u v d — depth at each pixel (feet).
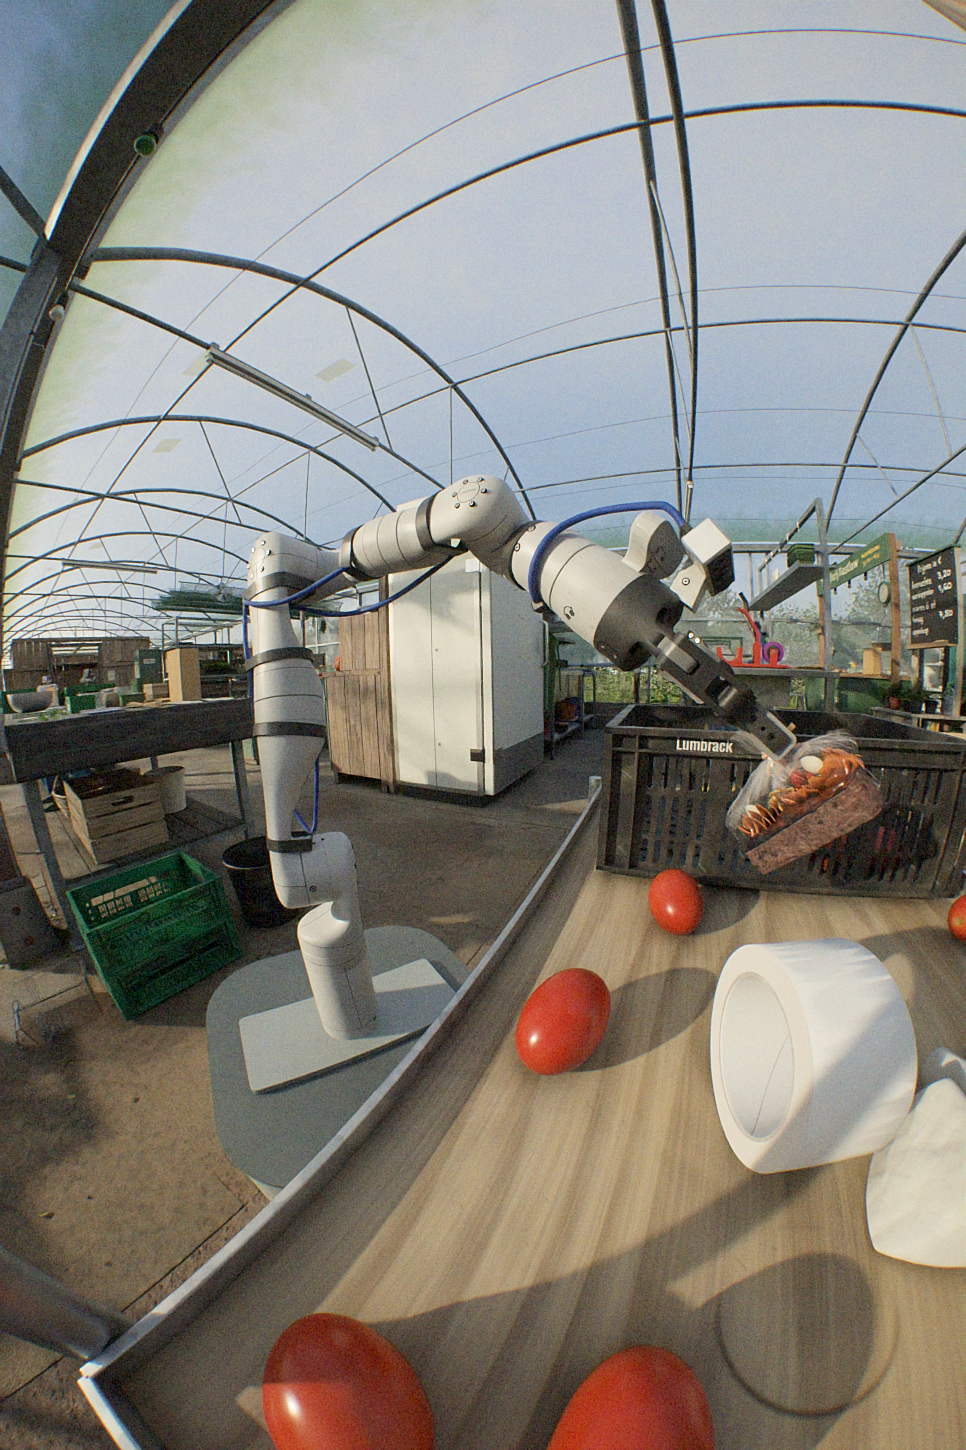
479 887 4.845
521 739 8.915
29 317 1.507
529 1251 0.264
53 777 5.485
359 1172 0.376
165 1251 0.686
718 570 0.756
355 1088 1.290
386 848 6.031
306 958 1.484
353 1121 0.428
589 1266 0.234
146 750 3.554
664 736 1.178
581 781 9.627
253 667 1.474
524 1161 0.403
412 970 2.079
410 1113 0.492
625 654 0.882
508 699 8.103
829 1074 0.255
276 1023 1.575
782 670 5.048
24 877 2.645
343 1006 1.501
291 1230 0.267
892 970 0.603
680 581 0.831
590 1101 0.503
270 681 1.426
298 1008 1.702
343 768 9.563
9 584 11.847
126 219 1.564
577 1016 0.575
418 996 1.867
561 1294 0.202
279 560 1.437
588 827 1.779
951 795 0.736
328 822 7.105
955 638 5.336
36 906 2.554
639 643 0.861
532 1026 0.579
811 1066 0.270
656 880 1.039
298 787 1.488
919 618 6.675
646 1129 0.431
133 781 4.517
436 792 8.386
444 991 1.910
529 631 9.093
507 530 1.098
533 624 9.345
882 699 7.631
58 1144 0.965
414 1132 0.455
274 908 3.780
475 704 7.538
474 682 7.480
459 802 8.150
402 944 2.368
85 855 3.385
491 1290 0.213
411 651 8.048
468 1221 0.310
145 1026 2.136
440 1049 0.638
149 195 1.420
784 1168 0.238
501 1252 0.264
